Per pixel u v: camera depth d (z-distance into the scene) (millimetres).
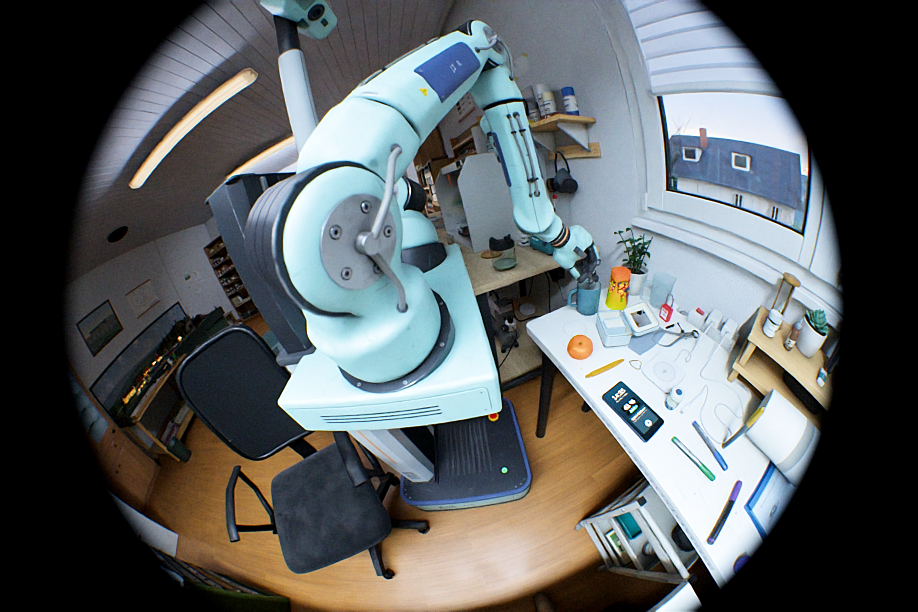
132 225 757
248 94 803
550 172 975
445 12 764
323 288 128
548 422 1072
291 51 163
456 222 1527
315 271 120
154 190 782
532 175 361
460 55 166
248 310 3923
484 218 992
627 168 550
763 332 167
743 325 279
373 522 450
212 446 1131
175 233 2059
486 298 803
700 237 375
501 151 353
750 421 115
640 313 492
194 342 1757
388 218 156
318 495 532
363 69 1280
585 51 379
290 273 112
